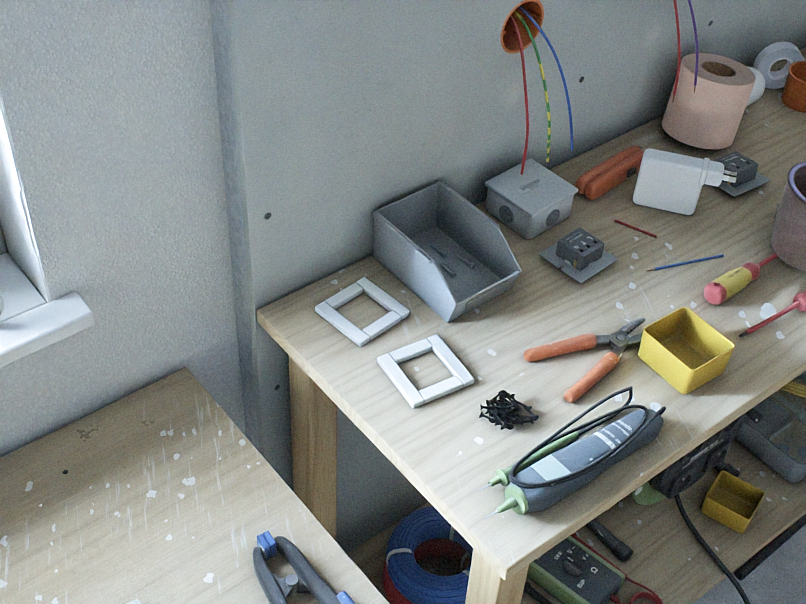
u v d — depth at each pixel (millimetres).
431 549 1760
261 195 1226
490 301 1352
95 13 1040
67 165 1120
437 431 1200
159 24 1092
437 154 1381
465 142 1403
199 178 1244
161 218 1243
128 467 1275
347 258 1388
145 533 1211
